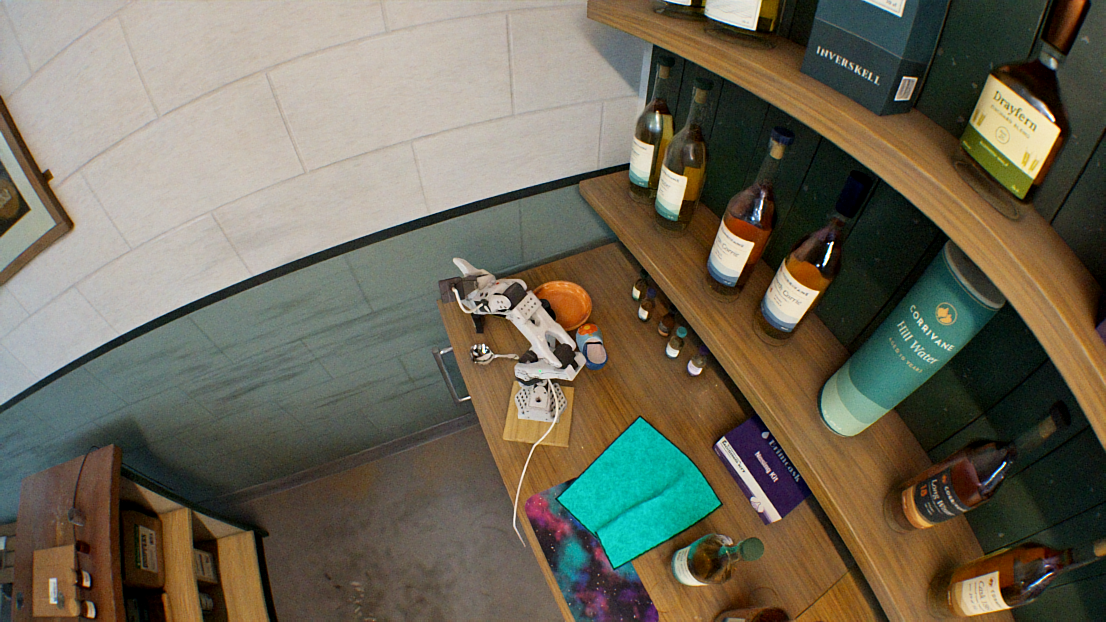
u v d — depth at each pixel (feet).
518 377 2.614
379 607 4.161
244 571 3.888
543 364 2.344
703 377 2.917
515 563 4.599
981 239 0.629
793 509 2.228
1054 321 0.448
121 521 2.458
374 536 4.772
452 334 3.226
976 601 0.689
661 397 2.828
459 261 2.360
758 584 1.951
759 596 1.902
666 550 2.153
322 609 4.059
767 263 2.257
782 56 1.259
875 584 1.133
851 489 1.380
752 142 2.030
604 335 3.190
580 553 2.168
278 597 4.075
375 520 4.916
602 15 1.781
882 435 1.518
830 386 1.559
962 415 1.199
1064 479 0.618
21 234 1.255
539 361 2.392
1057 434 0.684
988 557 0.805
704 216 2.544
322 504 5.012
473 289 2.147
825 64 1.025
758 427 2.401
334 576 4.372
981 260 0.642
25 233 1.278
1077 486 0.545
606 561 2.130
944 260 0.913
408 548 4.693
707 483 2.397
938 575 1.025
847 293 1.755
